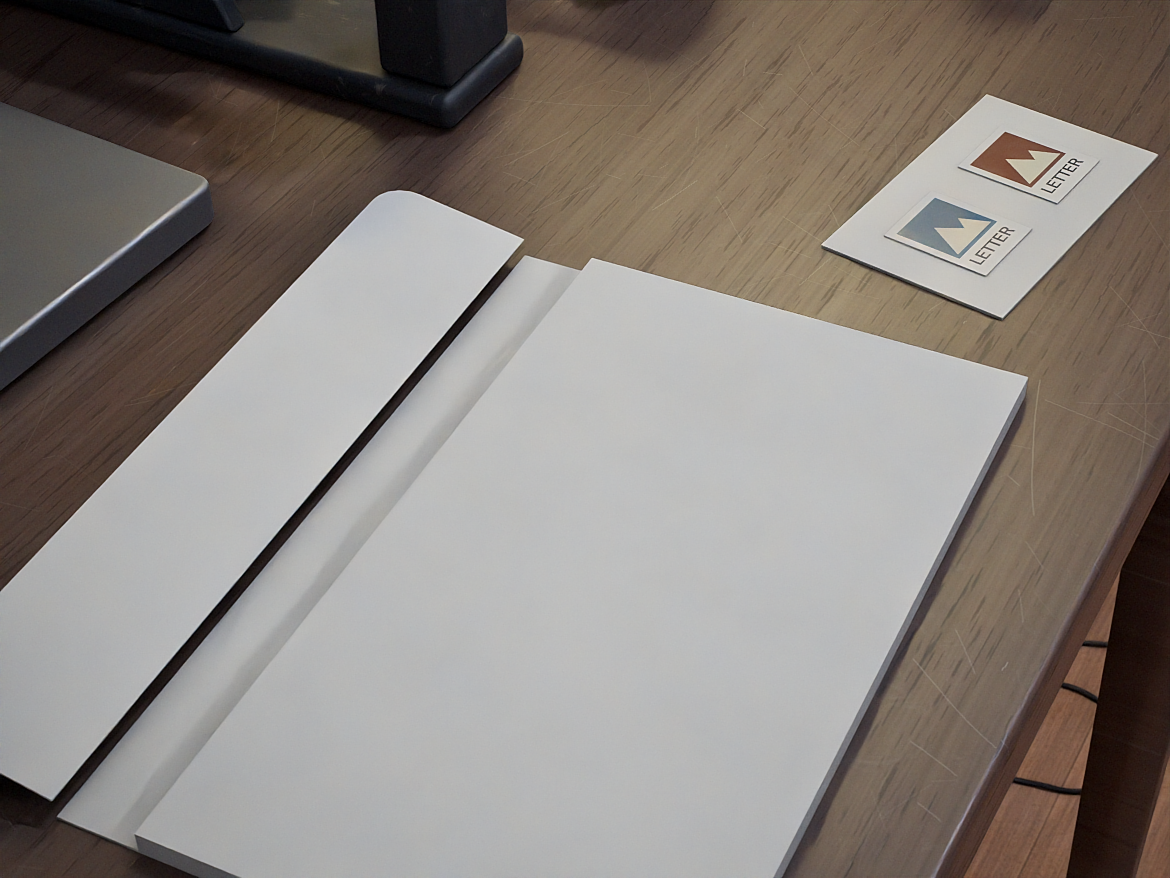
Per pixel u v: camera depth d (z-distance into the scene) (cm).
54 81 70.5
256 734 48.2
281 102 69.2
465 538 52.8
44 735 48.1
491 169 66.1
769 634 50.2
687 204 64.5
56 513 54.8
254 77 70.4
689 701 48.7
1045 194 64.2
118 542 52.2
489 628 50.5
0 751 47.6
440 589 51.5
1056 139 66.5
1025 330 59.6
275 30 70.3
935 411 56.1
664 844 45.6
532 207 64.5
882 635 50.1
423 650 50.0
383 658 49.9
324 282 59.7
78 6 72.6
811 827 46.7
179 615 50.9
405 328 58.9
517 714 48.5
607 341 58.5
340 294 59.5
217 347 59.8
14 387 58.6
